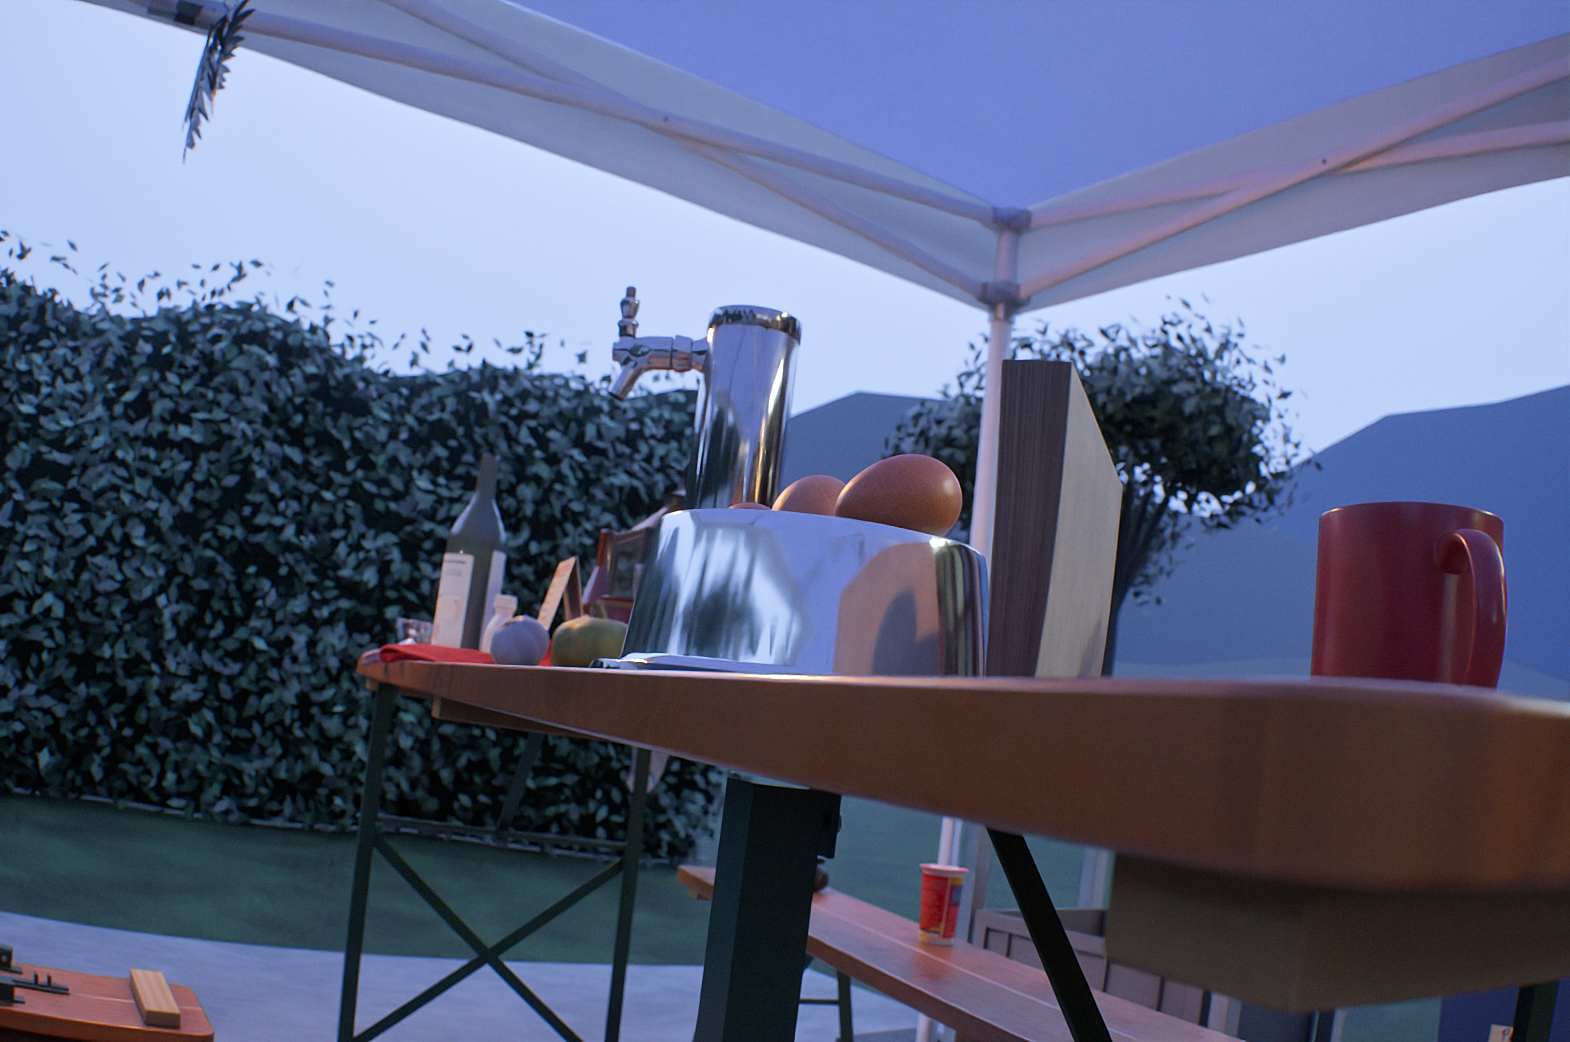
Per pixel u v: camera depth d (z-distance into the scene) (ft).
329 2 7.360
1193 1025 4.266
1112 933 0.711
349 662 17.690
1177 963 0.653
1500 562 1.400
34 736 14.224
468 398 19.257
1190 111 8.578
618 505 20.429
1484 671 1.372
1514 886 0.511
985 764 0.756
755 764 1.101
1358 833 0.511
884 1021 10.552
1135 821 0.615
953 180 10.125
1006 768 0.734
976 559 1.916
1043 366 1.280
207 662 16.552
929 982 4.762
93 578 14.716
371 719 17.893
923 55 8.747
